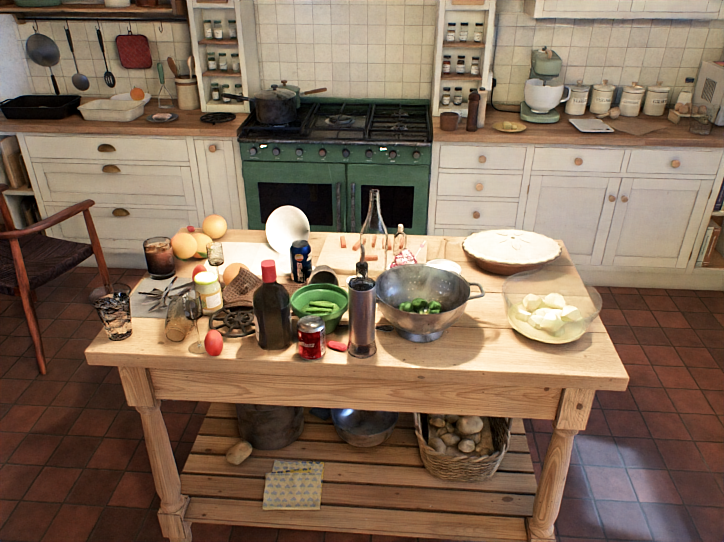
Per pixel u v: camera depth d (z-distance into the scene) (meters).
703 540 1.980
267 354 1.416
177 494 1.767
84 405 2.549
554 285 1.692
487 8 2.925
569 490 2.158
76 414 2.502
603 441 2.366
